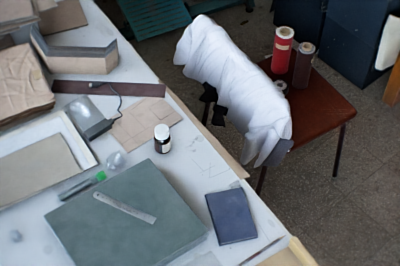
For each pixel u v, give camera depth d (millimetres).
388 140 2697
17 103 1717
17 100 1724
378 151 2658
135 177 1577
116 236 1470
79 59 1808
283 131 1841
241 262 1479
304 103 2218
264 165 1963
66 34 1966
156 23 2996
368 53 2709
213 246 1510
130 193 1546
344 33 2763
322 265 2315
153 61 2962
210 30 1958
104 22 2005
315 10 2836
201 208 1577
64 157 1643
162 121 1748
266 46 3045
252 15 3187
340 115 2194
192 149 1693
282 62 2238
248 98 1878
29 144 1674
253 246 1513
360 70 2809
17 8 1900
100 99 1798
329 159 2625
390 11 2518
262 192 2514
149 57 2978
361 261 2328
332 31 2819
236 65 1887
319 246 2365
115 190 1551
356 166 2605
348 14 2673
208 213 1568
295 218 2441
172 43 3042
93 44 1940
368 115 2784
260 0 3264
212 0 3138
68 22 1993
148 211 1515
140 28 2970
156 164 1659
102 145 1694
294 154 2637
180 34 3084
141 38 2949
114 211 1513
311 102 2221
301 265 1474
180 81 2885
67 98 1797
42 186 1584
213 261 1482
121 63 1890
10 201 1553
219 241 1506
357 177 2570
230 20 3158
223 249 1506
